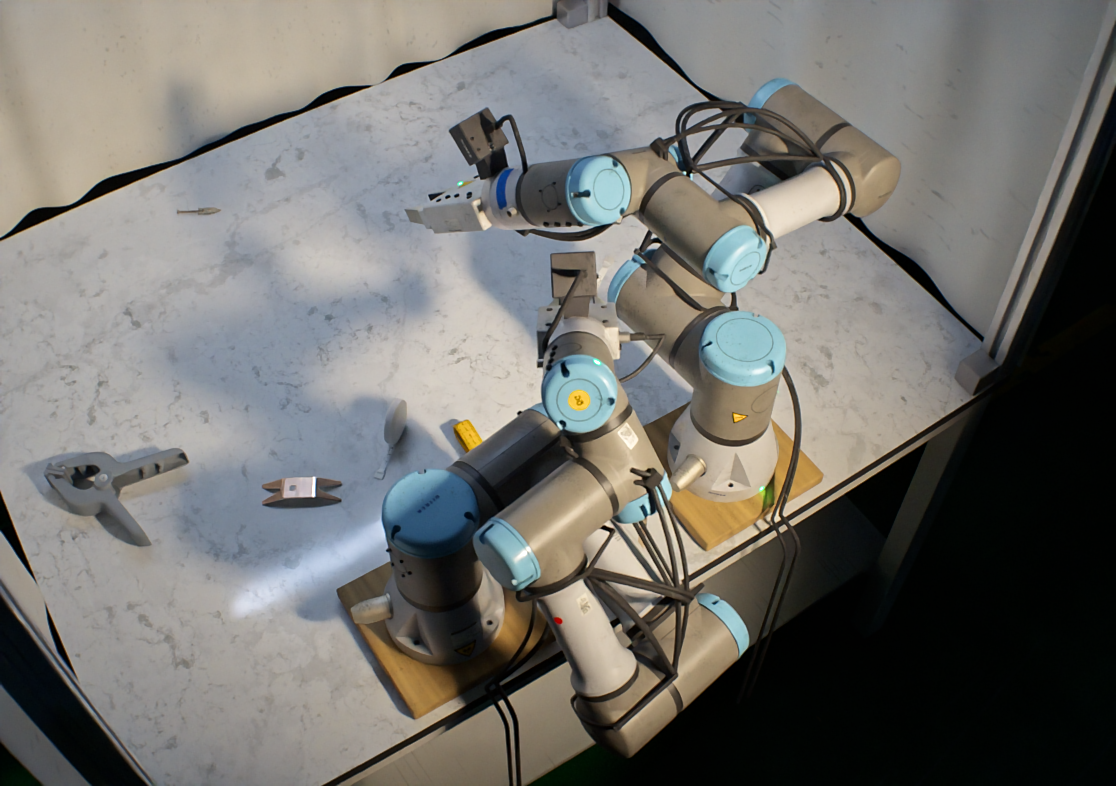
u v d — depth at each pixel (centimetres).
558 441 115.5
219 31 164.4
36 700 79.0
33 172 162.6
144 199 168.6
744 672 202.7
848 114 160.5
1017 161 134.7
